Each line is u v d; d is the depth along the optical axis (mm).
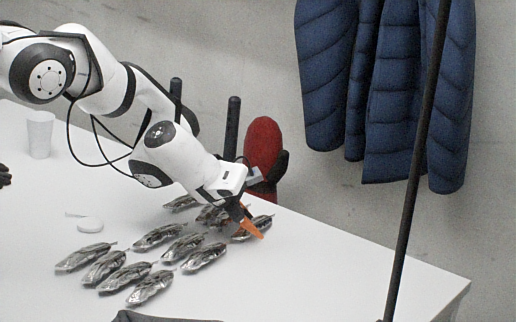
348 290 1752
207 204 1987
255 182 1852
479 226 2334
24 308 1589
